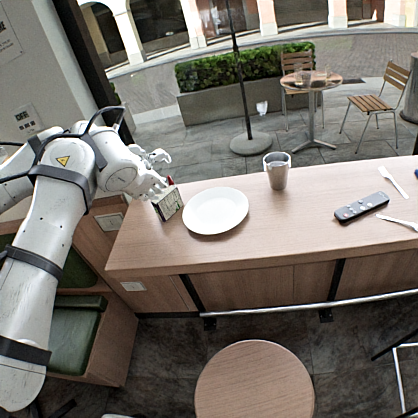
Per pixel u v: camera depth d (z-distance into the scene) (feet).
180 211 2.624
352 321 4.611
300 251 1.980
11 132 2.602
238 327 5.099
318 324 4.755
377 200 2.083
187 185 2.914
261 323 5.052
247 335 4.940
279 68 10.490
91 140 1.340
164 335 5.294
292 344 4.610
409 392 3.429
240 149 9.438
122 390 4.579
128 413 4.237
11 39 1.883
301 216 2.229
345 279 4.245
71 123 2.541
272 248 2.061
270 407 2.037
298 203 2.348
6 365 0.732
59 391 4.702
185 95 11.334
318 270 4.080
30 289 0.926
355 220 2.061
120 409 4.309
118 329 4.825
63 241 1.120
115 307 4.857
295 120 10.684
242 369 2.338
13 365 0.762
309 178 2.559
